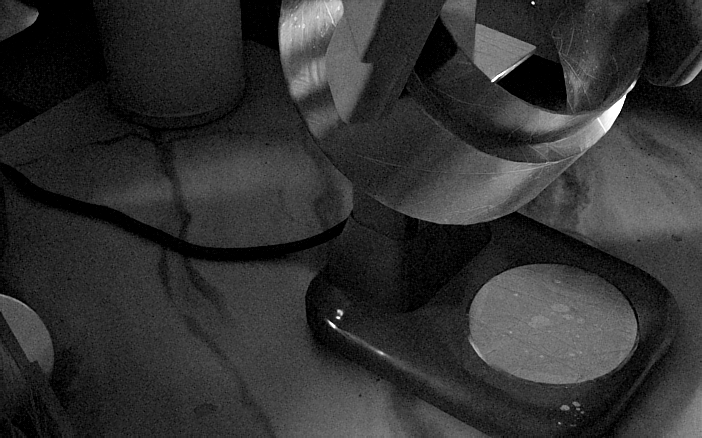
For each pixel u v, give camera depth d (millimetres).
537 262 652
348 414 582
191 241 673
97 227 675
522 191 349
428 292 620
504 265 647
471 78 307
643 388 613
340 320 604
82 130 747
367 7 270
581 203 732
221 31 734
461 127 318
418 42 279
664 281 681
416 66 313
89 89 783
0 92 797
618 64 358
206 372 595
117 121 757
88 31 885
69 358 595
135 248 664
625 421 594
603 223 719
